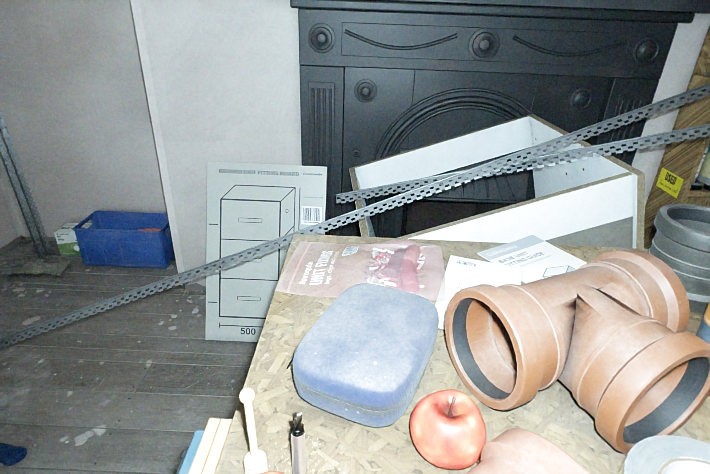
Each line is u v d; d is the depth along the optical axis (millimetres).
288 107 1644
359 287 599
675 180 1614
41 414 1406
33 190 2236
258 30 1529
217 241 1695
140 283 2060
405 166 1459
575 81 1557
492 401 487
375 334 514
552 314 468
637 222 986
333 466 437
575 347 465
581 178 1182
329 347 493
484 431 424
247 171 1668
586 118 1613
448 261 794
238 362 1636
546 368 456
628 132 1589
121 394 1487
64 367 1585
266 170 1667
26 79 1991
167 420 1402
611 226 1000
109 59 1944
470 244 854
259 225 1687
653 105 1048
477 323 558
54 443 1318
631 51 1472
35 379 1532
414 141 1667
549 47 1468
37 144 2127
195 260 1954
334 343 499
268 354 572
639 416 484
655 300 518
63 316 1200
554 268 781
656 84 1519
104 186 2216
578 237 1007
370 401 449
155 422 1394
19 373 1553
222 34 1538
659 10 1309
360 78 1571
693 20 1482
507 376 533
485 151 1455
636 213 976
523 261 799
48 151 2141
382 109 1617
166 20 1522
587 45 1462
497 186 1684
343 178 1741
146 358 1638
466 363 540
